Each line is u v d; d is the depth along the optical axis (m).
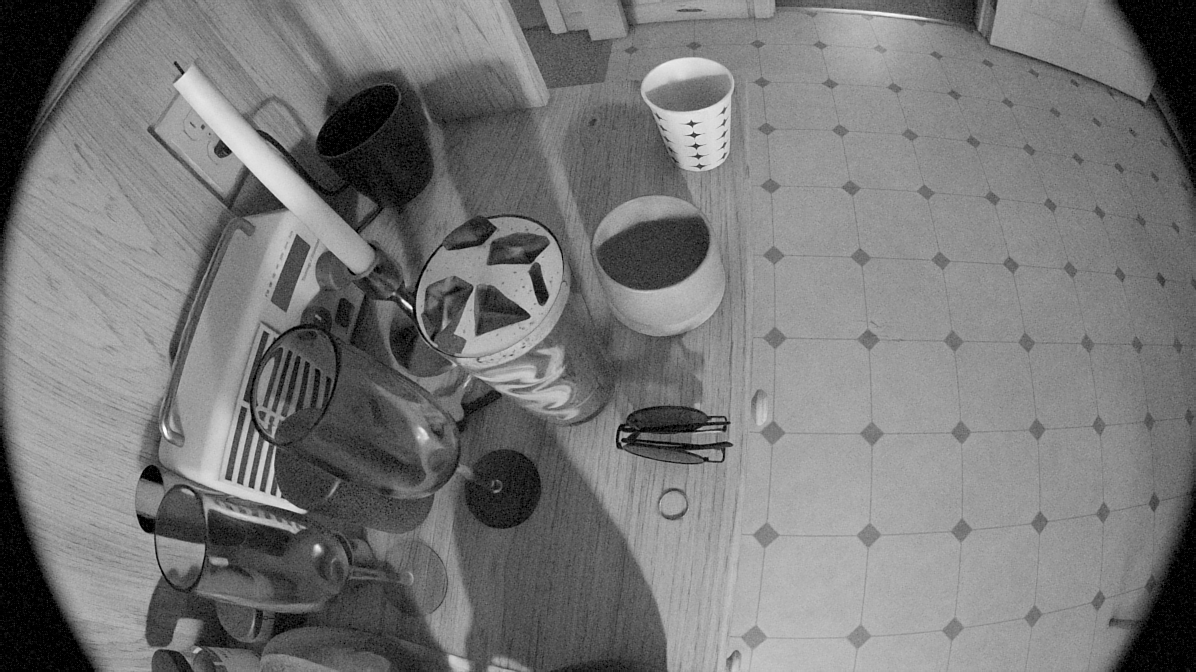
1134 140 1.211
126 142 0.287
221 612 0.322
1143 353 0.968
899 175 1.388
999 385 1.089
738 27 1.800
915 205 1.338
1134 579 0.748
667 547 0.342
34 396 0.215
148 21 0.270
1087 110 1.314
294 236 0.385
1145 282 1.034
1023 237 1.214
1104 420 0.954
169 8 0.288
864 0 1.756
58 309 0.240
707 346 0.394
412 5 0.421
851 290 1.287
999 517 0.967
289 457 0.310
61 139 0.219
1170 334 0.947
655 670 0.273
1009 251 1.211
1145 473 0.849
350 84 0.518
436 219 0.509
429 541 0.379
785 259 1.364
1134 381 0.954
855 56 1.621
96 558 0.252
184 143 0.355
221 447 0.313
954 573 0.951
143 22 0.265
